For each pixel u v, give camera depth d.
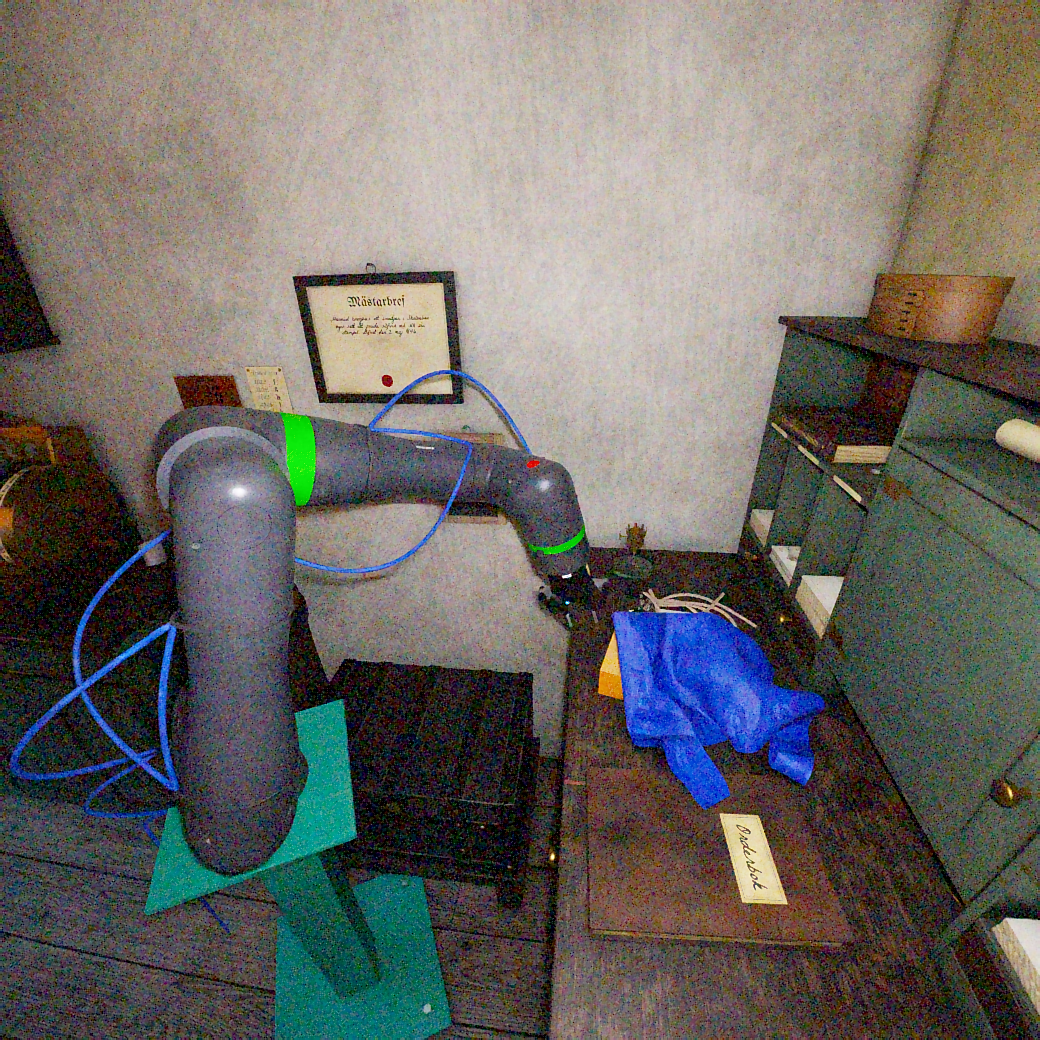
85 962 1.181
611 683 0.785
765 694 0.697
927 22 0.720
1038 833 0.377
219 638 0.432
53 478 1.151
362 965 1.091
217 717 0.466
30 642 1.068
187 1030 1.072
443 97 0.843
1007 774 0.405
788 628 0.872
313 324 1.055
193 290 1.057
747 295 0.945
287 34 0.818
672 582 1.089
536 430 1.132
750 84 0.787
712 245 0.911
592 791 0.624
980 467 0.484
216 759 0.476
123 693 1.137
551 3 0.764
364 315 1.034
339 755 0.845
